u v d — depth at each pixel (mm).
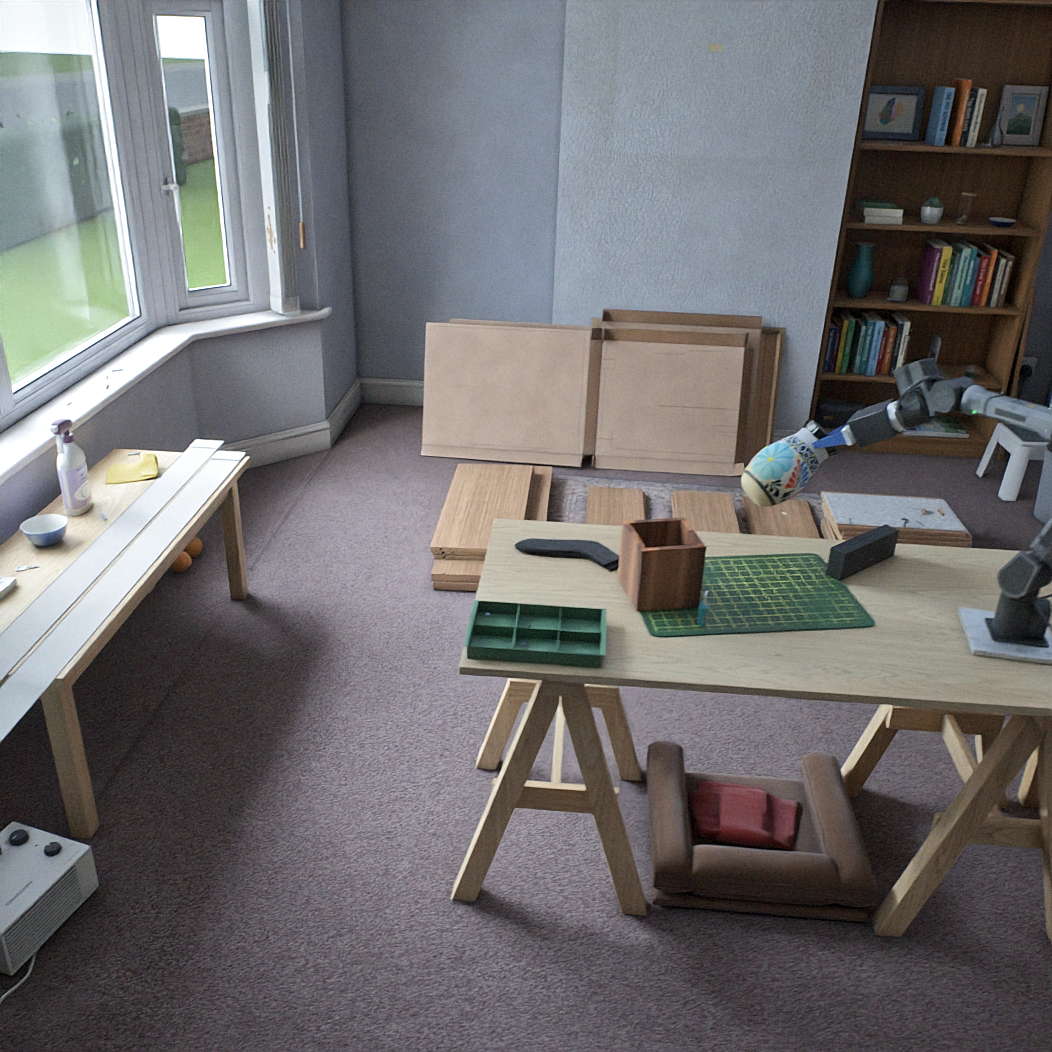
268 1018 1857
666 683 1759
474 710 2708
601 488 3946
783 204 3959
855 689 1752
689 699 2784
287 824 2304
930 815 2399
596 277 4139
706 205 3982
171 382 3635
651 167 3936
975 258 4114
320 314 4045
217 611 3115
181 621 3058
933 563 2183
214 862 2194
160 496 2772
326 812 2343
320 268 4055
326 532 3617
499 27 4107
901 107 4079
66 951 1975
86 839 2243
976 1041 1861
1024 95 4031
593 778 1950
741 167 3911
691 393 4161
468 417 4258
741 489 4056
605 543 2218
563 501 3900
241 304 3974
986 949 2050
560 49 4125
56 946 1984
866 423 2010
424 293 4613
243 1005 1880
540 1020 1871
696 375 4147
